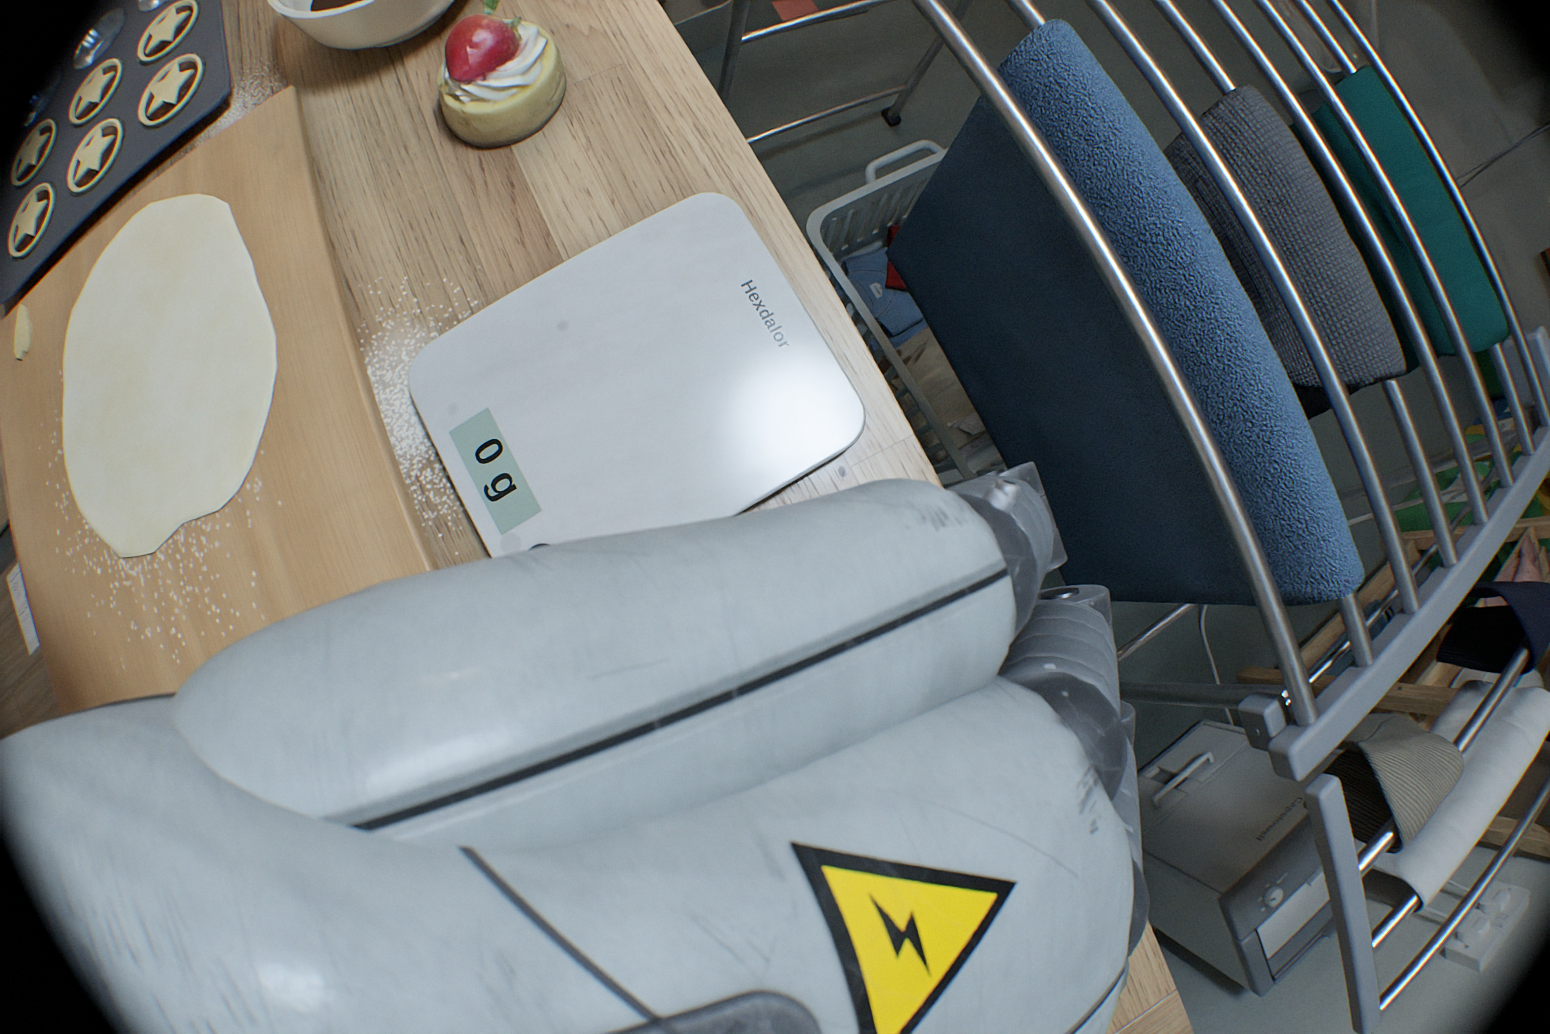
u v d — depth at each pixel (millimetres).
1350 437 436
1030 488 93
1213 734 1272
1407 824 380
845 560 53
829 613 50
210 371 350
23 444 324
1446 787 387
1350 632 423
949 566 56
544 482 373
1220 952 904
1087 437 625
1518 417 475
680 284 391
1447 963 654
